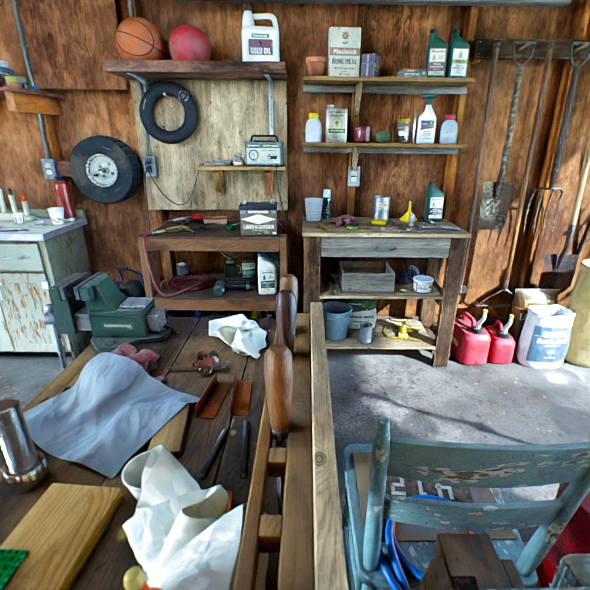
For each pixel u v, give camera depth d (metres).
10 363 2.370
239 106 2.244
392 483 1.011
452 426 1.887
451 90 2.211
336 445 1.765
